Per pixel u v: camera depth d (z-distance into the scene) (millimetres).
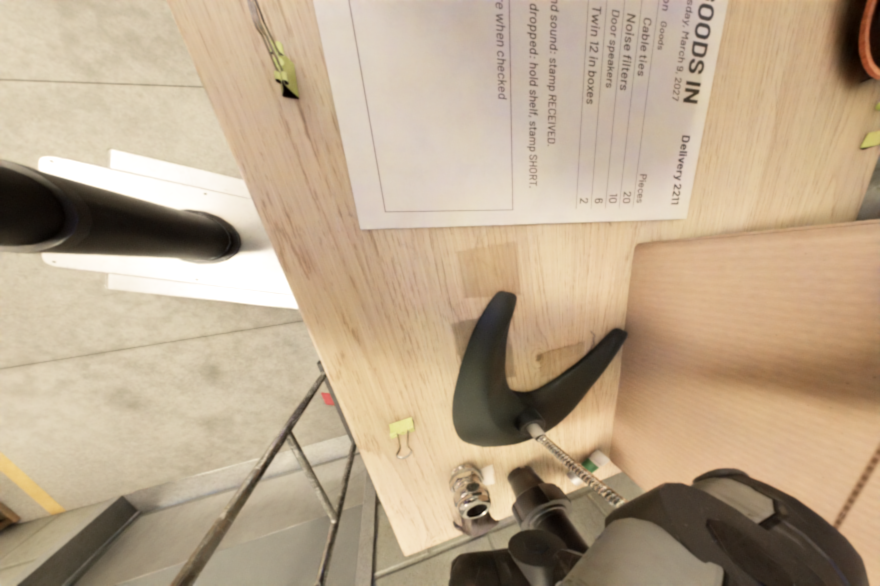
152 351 867
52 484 901
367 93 111
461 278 150
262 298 761
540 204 148
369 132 115
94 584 773
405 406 165
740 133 175
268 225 116
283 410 1053
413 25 108
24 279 731
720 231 197
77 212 304
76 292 770
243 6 94
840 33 173
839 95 190
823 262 102
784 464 126
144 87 687
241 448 1051
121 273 575
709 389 151
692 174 171
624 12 130
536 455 215
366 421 160
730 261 130
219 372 944
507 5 115
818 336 107
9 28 601
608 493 106
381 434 166
